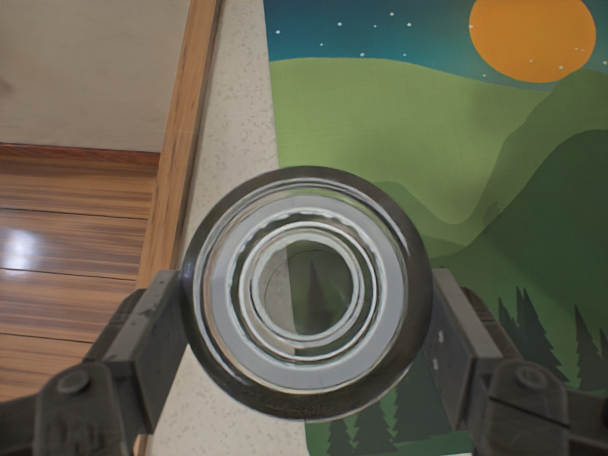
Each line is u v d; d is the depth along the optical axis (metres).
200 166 0.198
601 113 0.194
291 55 0.210
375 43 0.209
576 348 0.169
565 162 0.189
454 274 0.179
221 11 0.220
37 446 0.061
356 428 0.166
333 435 0.165
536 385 0.070
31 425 0.069
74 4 0.491
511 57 0.203
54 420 0.065
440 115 0.198
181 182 0.188
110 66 0.615
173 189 0.188
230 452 0.167
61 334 0.918
